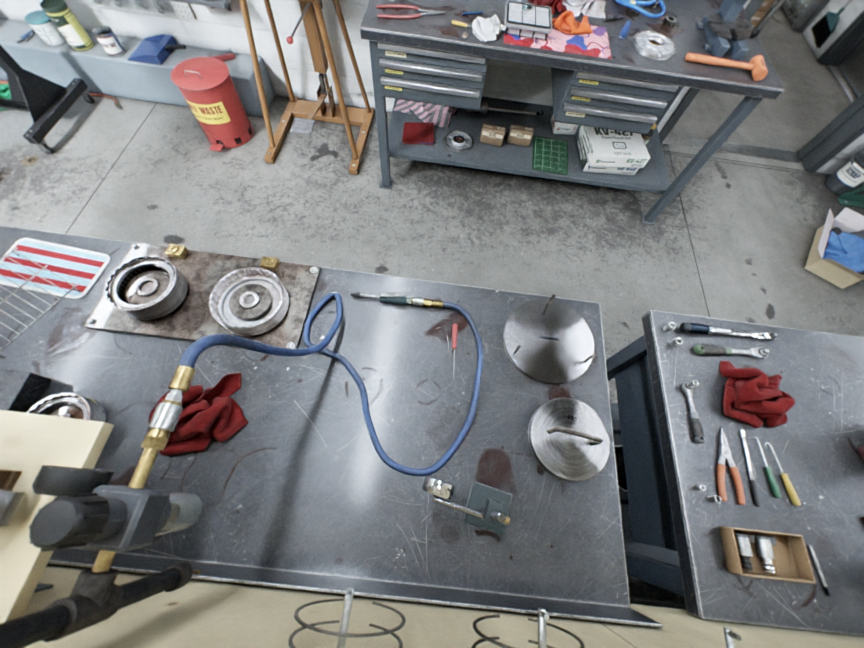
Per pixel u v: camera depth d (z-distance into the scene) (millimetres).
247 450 770
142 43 2292
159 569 603
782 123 2911
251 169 2262
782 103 3031
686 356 949
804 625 715
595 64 1512
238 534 705
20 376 746
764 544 745
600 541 750
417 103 2295
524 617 598
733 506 800
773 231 2390
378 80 1696
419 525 736
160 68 2230
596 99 1671
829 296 2195
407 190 2290
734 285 2173
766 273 2232
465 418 835
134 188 2128
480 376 868
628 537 1351
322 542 711
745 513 795
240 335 863
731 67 1567
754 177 2604
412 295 962
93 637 372
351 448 788
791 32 3567
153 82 2317
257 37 2242
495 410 849
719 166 2626
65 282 897
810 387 939
